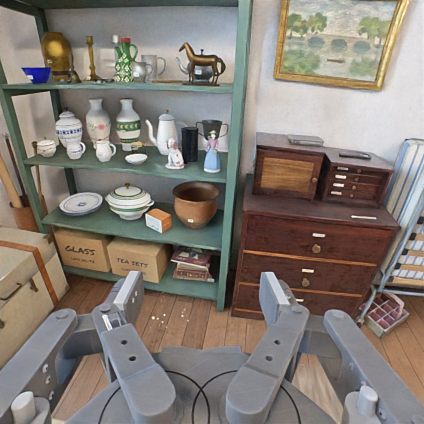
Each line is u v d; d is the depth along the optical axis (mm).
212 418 68
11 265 1186
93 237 1532
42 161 1260
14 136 1203
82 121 1561
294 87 1299
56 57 1211
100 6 1181
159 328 1429
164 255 1639
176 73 1354
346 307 1367
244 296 1431
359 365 85
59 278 1523
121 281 148
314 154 1144
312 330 111
